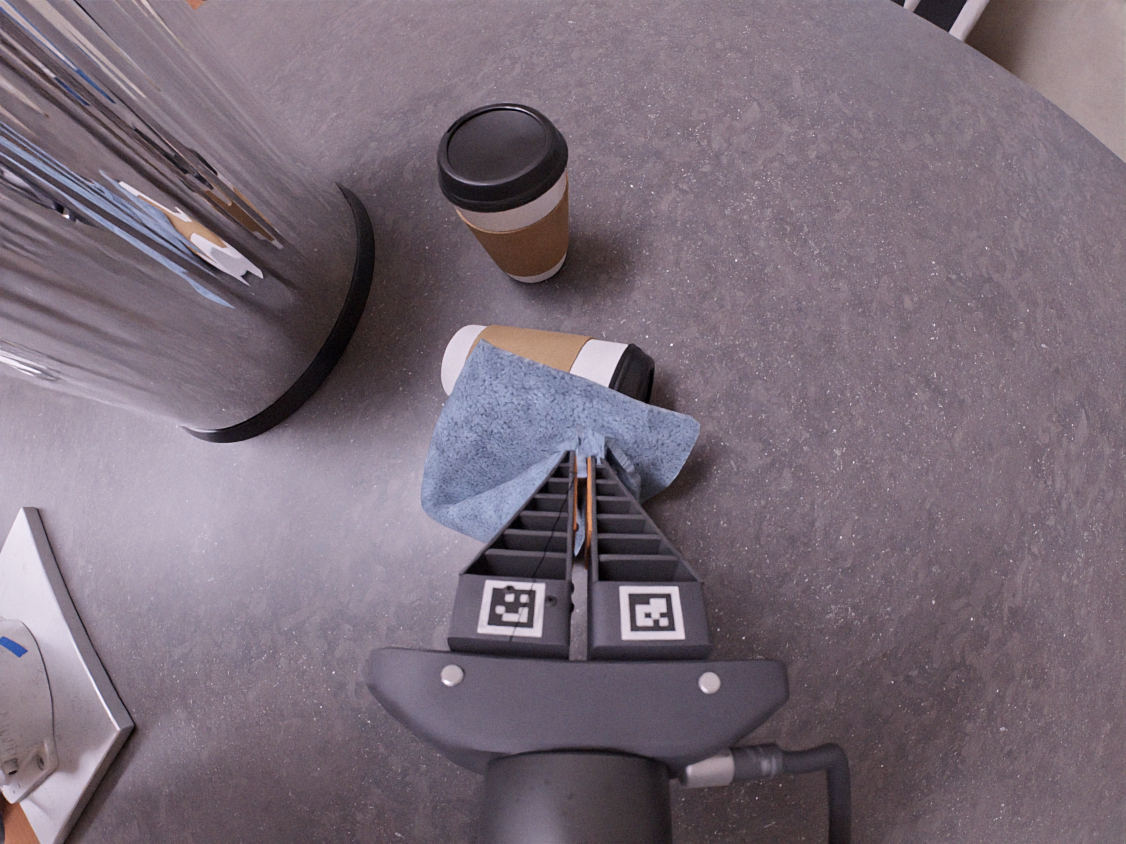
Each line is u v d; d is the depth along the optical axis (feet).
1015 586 0.706
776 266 0.921
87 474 1.070
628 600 0.441
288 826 0.785
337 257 0.922
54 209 0.366
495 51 1.183
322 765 0.813
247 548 0.941
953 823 0.612
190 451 1.020
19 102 0.273
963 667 0.692
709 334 0.908
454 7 1.278
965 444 0.786
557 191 0.708
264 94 1.319
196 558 0.955
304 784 0.806
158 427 1.055
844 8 1.087
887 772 0.670
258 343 0.797
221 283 0.654
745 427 0.861
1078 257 0.821
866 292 0.883
